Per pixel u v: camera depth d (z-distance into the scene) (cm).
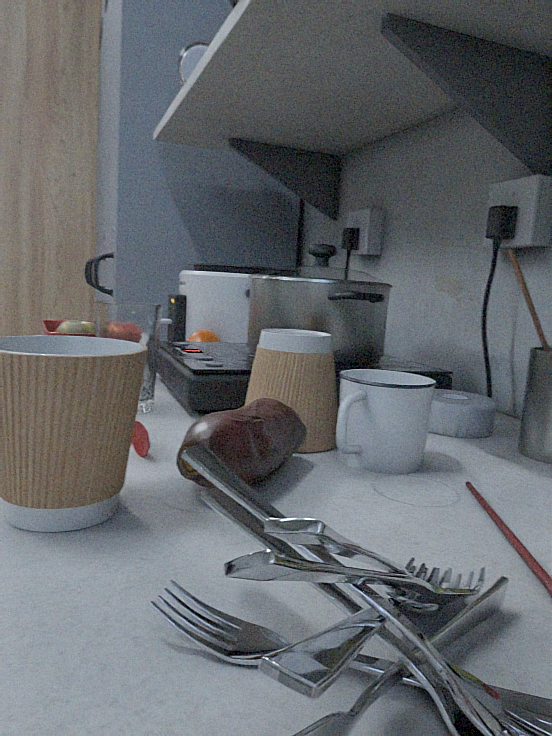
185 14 124.3
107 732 19.3
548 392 54.4
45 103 204.2
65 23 202.3
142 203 127.7
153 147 126.6
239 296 101.9
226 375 63.0
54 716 19.8
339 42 66.8
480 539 36.7
